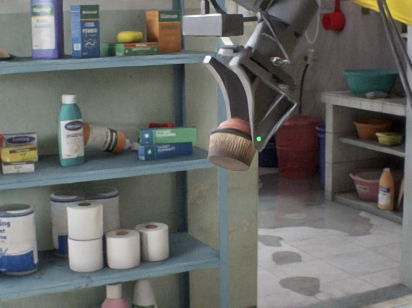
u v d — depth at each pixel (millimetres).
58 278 2124
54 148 2379
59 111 2368
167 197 2579
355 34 5191
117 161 2219
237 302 2769
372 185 4567
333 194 4834
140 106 2486
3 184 1981
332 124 4750
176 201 2596
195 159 2230
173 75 2521
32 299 2419
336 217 4442
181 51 2338
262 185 5346
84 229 2163
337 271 3483
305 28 942
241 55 880
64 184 2411
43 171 2086
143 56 2102
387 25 836
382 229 4158
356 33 5179
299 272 3487
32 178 2014
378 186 4554
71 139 2150
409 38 3080
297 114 5991
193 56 2168
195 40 2537
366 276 3399
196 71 2556
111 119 2449
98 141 2268
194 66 2550
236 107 976
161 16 2232
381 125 4561
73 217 2165
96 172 2092
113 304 2279
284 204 4787
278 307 3060
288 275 3450
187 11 2508
